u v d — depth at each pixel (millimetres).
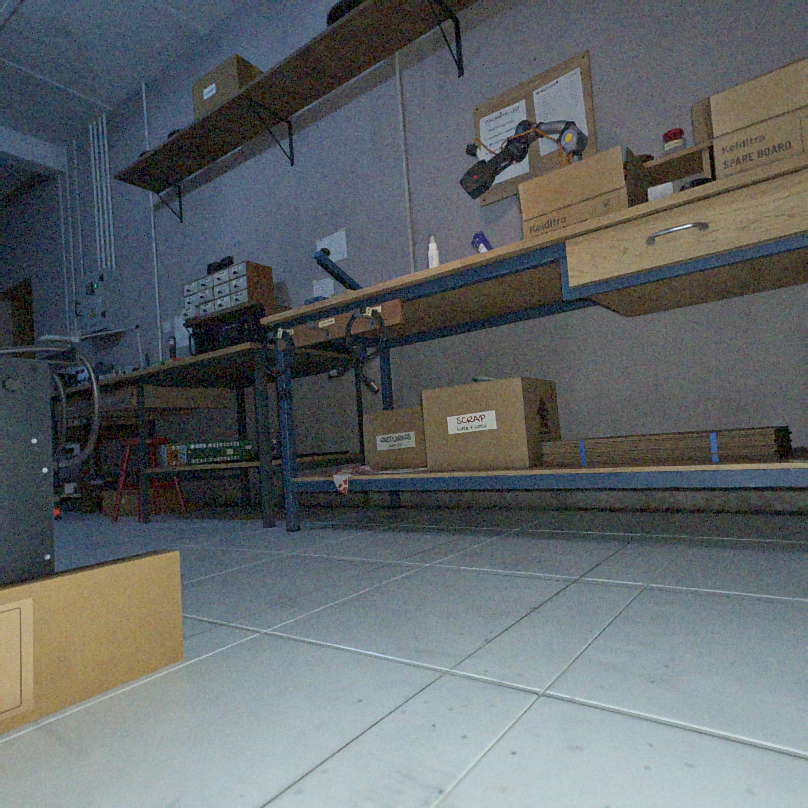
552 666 754
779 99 1265
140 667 833
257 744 614
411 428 2274
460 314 2322
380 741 599
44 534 822
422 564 1426
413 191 2759
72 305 4945
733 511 1910
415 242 2751
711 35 1999
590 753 551
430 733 607
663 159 1893
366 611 1061
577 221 1613
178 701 739
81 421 3877
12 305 6146
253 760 584
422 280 1791
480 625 935
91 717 718
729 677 693
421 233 2730
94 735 670
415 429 2261
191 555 1831
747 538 1471
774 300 1880
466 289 1940
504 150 2124
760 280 1602
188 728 664
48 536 826
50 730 695
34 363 832
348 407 3014
